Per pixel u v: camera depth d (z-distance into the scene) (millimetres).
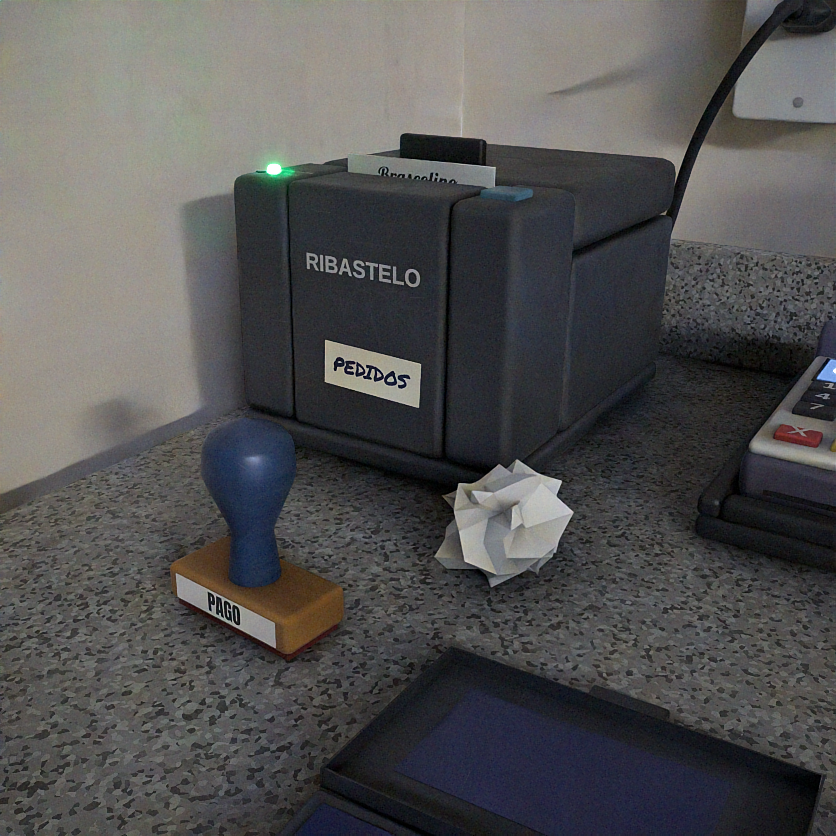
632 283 488
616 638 328
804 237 635
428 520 404
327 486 432
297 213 417
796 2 497
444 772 257
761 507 373
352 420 437
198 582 328
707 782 260
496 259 373
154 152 488
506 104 715
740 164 642
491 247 373
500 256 372
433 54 686
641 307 508
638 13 647
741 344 587
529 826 240
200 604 330
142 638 323
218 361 561
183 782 262
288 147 574
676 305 601
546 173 449
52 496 418
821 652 322
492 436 400
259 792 259
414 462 426
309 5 564
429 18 672
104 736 279
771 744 280
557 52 683
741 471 386
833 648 325
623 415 518
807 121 573
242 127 538
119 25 454
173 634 326
